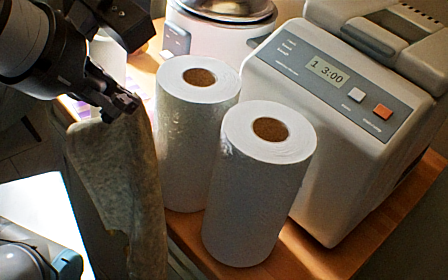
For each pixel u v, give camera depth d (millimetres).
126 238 929
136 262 564
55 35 302
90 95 358
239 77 570
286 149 472
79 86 344
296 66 582
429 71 527
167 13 896
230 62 880
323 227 609
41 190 824
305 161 469
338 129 526
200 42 852
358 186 531
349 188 544
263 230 539
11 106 1552
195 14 845
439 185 930
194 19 824
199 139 555
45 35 300
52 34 301
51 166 1868
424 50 561
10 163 1838
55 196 819
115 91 411
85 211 1145
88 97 357
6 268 436
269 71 590
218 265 599
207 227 589
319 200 595
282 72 582
